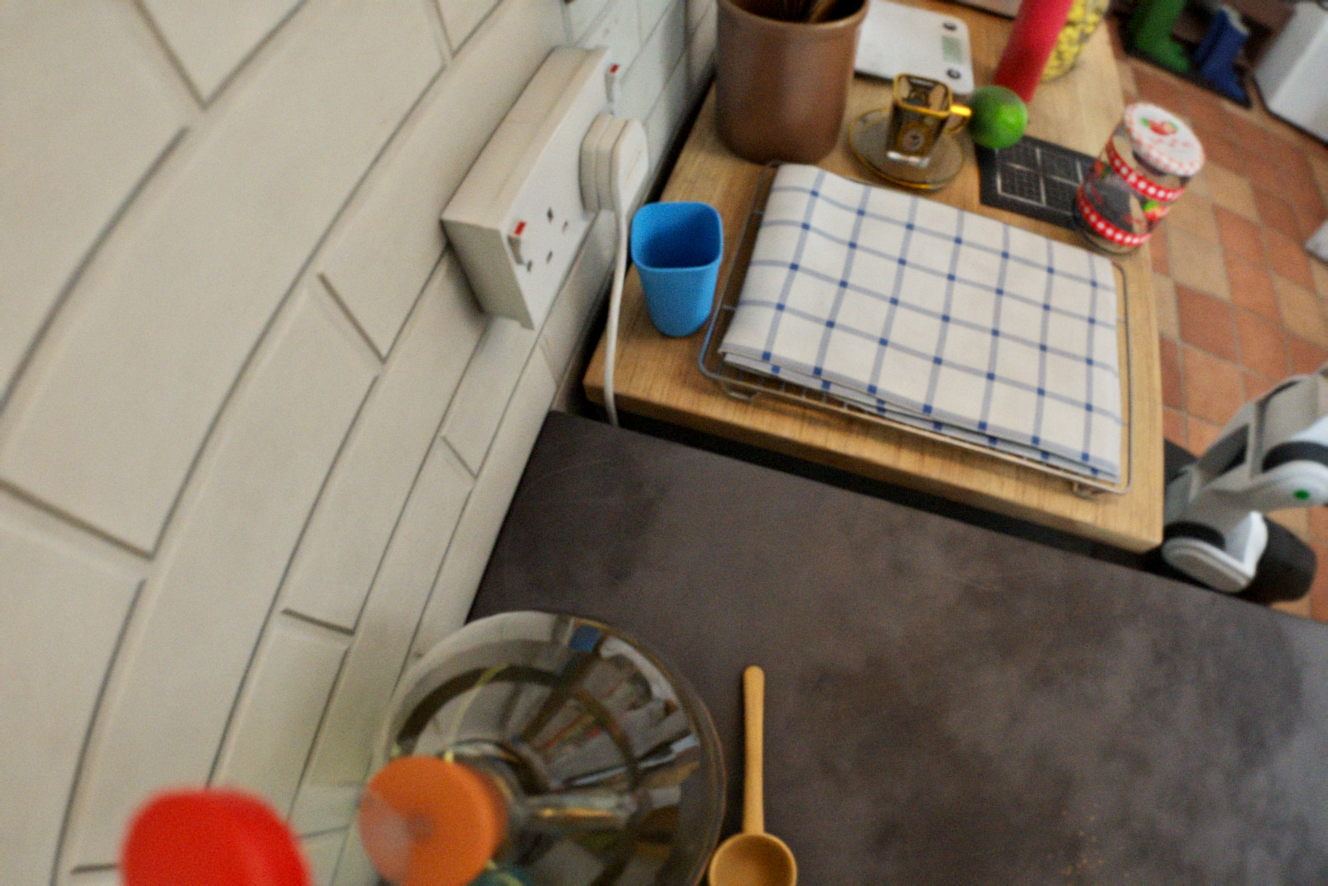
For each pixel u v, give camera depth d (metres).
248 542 0.223
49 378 0.125
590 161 0.350
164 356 0.165
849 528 0.484
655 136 0.593
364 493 0.299
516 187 0.298
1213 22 1.920
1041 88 0.684
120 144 0.126
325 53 0.187
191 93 0.142
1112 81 0.700
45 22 0.091
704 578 0.472
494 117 0.313
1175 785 0.396
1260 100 2.095
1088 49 0.727
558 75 0.334
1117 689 0.429
